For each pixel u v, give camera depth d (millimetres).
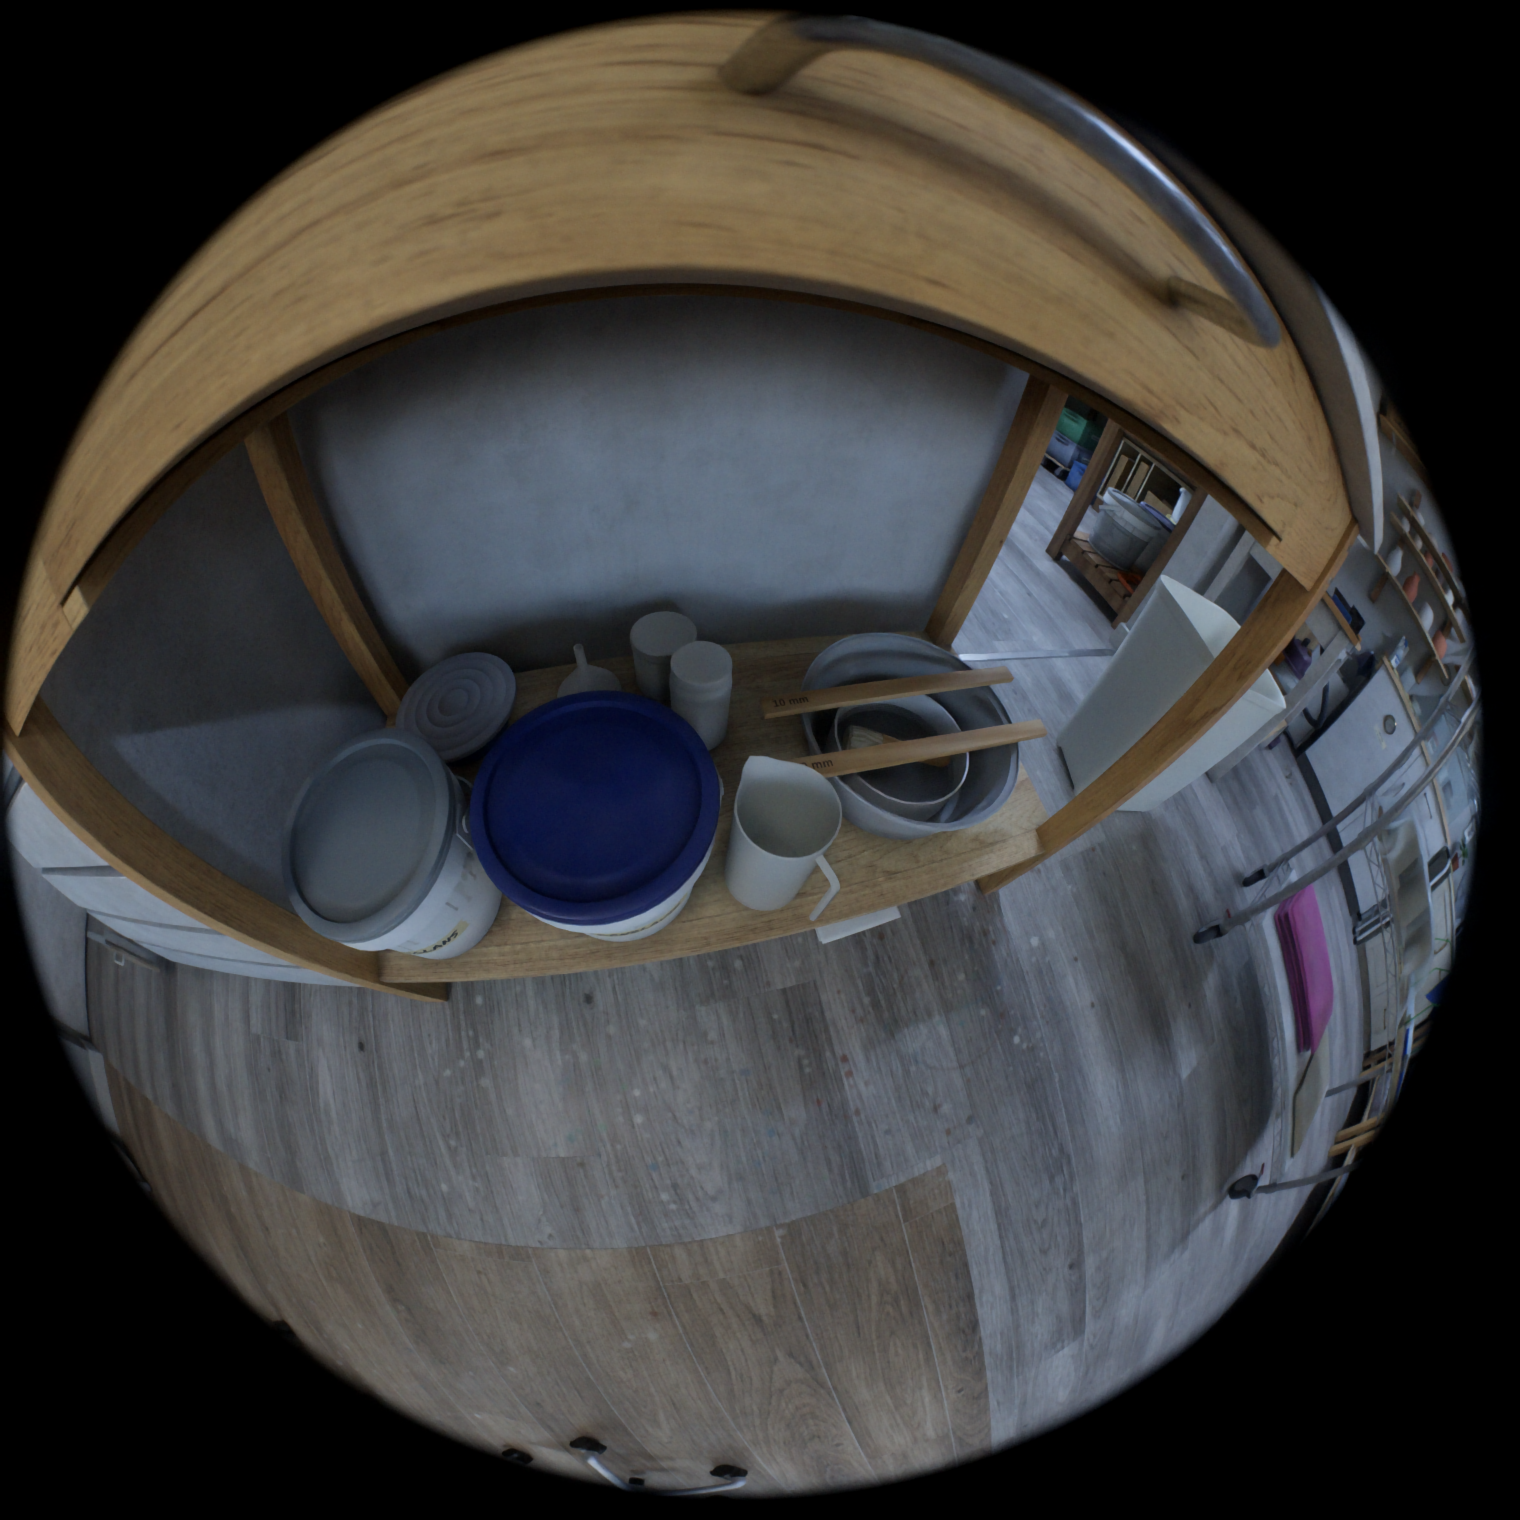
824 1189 480
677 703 575
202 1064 308
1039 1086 564
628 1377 206
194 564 204
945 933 726
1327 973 344
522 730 410
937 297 50
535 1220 400
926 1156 508
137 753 144
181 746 211
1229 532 741
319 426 297
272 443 231
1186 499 1229
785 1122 543
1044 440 470
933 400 493
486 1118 487
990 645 1165
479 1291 278
